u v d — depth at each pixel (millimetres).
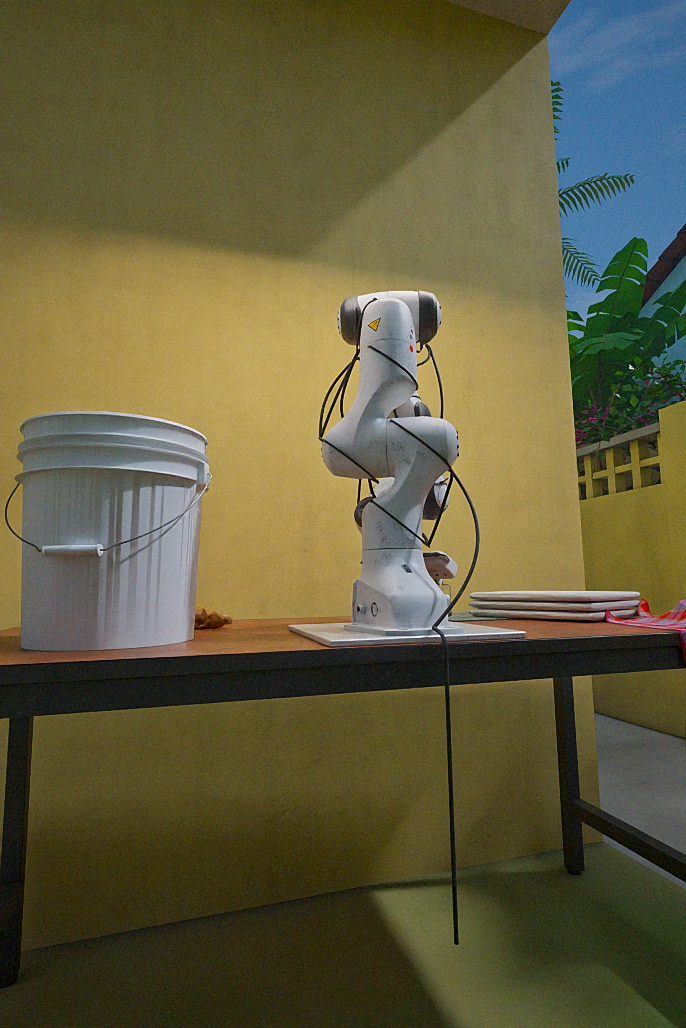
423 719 1662
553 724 1794
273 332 1671
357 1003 1116
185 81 1687
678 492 2977
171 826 1419
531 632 980
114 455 832
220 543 1546
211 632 1074
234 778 1480
